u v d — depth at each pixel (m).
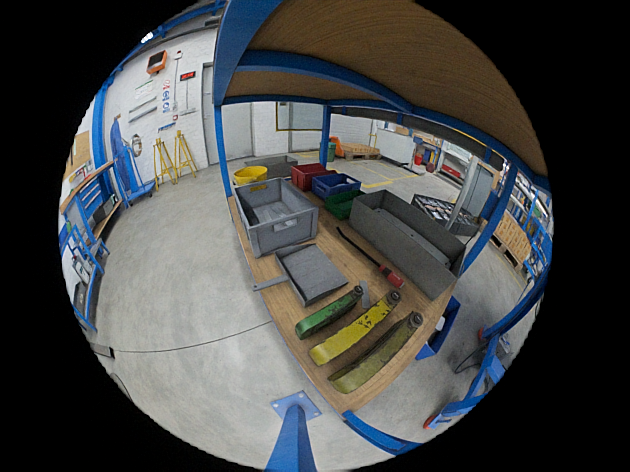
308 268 0.608
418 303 0.461
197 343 0.457
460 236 1.155
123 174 1.290
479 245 0.402
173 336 0.436
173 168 1.994
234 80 0.370
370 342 0.371
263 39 0.131
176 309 0.561
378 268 0.612
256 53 0.177
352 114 0.906
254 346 0.514
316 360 0.275
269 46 0.165
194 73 1.189
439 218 1.150
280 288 0.531
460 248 0.508
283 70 0.251
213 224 1.151
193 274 0.763
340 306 0.364
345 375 0.220
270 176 1.511
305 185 1.099
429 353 0.348
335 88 0.571
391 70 0.218
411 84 0.258
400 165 3.052
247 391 0.335
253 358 0.468
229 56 0.128
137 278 0.610
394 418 0.174
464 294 0.633
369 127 3.810
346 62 0.244
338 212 0.860
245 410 0.251
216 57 0.116
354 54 0.188
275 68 0.233
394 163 3.322
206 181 1.900
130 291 0.509
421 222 0.704
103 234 0.806
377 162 3.095
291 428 0.118
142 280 0.616
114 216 1.160
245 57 0.174
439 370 0.308
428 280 0.468
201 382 0.304
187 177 2.113
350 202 1.044
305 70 0.255
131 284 0.552
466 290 0.653
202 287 0.708
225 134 2.482
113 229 0.931
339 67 0.275
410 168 2.814
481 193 1.132
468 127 0.299
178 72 0.992
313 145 3.339
